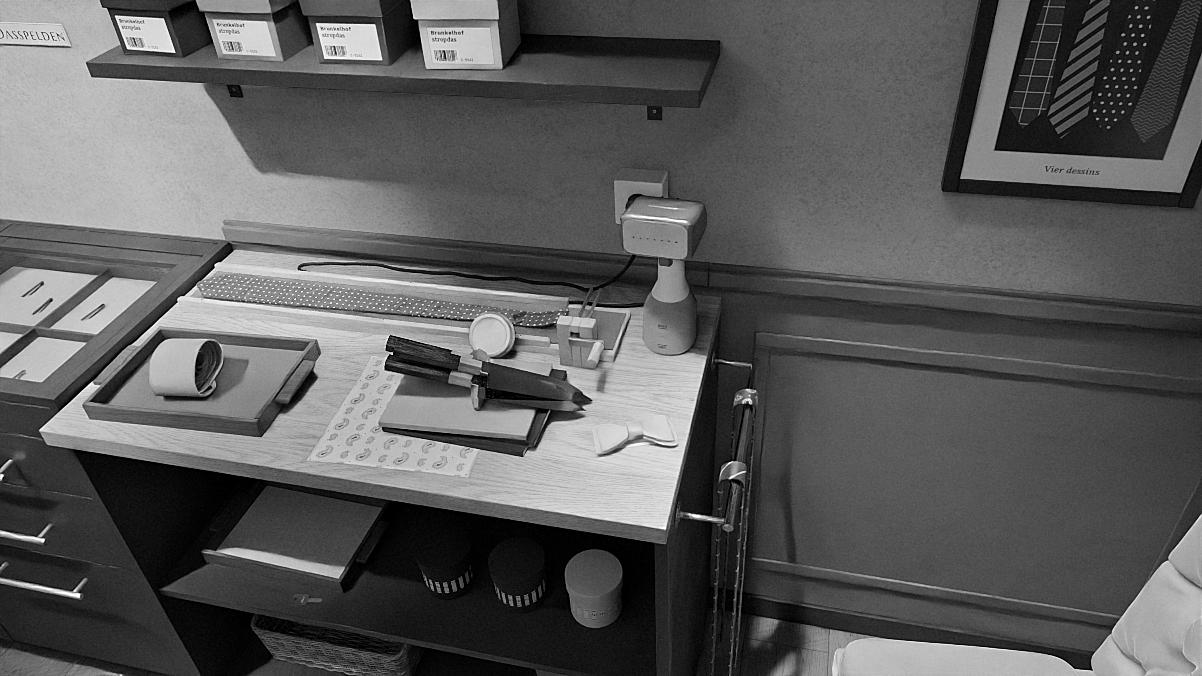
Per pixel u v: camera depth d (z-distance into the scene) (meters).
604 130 1.441
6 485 1.599
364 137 1.561
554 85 1.198
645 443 1.286
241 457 1.304
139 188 1.762
